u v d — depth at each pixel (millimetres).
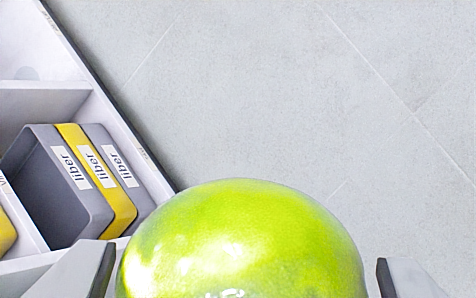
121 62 1520
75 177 1270
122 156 1384
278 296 170
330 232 183
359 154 1271
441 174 1202
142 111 1499
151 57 1481
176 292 173
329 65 1291
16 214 1129
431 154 1208
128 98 1515
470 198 1180
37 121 1400
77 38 1576
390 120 1240
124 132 1394
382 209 1255
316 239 179
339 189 1292
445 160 1197
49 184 1339
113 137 1407
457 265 1196
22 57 1517
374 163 1258
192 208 183
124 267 187
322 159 1306
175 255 176
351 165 1279
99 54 1548
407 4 1217
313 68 1306
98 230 1271
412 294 180
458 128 1185
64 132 1333
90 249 191
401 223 1239
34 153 1354
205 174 1430
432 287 184
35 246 1112
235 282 170
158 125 1481
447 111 1192
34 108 1365
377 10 1243
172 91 1460
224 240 174
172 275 175
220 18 1397
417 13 1209
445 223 1202
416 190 1224
